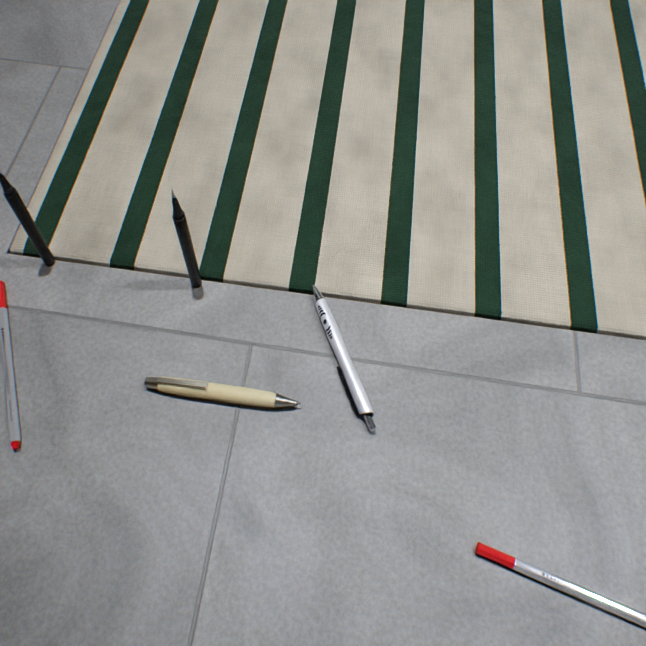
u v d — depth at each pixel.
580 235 0.593
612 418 0.508
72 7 0.761
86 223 0.594
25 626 0.429
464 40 0.732
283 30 0.737
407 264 0.575
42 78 0.698
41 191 0.612
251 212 0.603
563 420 0.507
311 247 0.583
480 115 0.671
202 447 0.492
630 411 0.511
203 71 0.700
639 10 0.763
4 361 0.518
